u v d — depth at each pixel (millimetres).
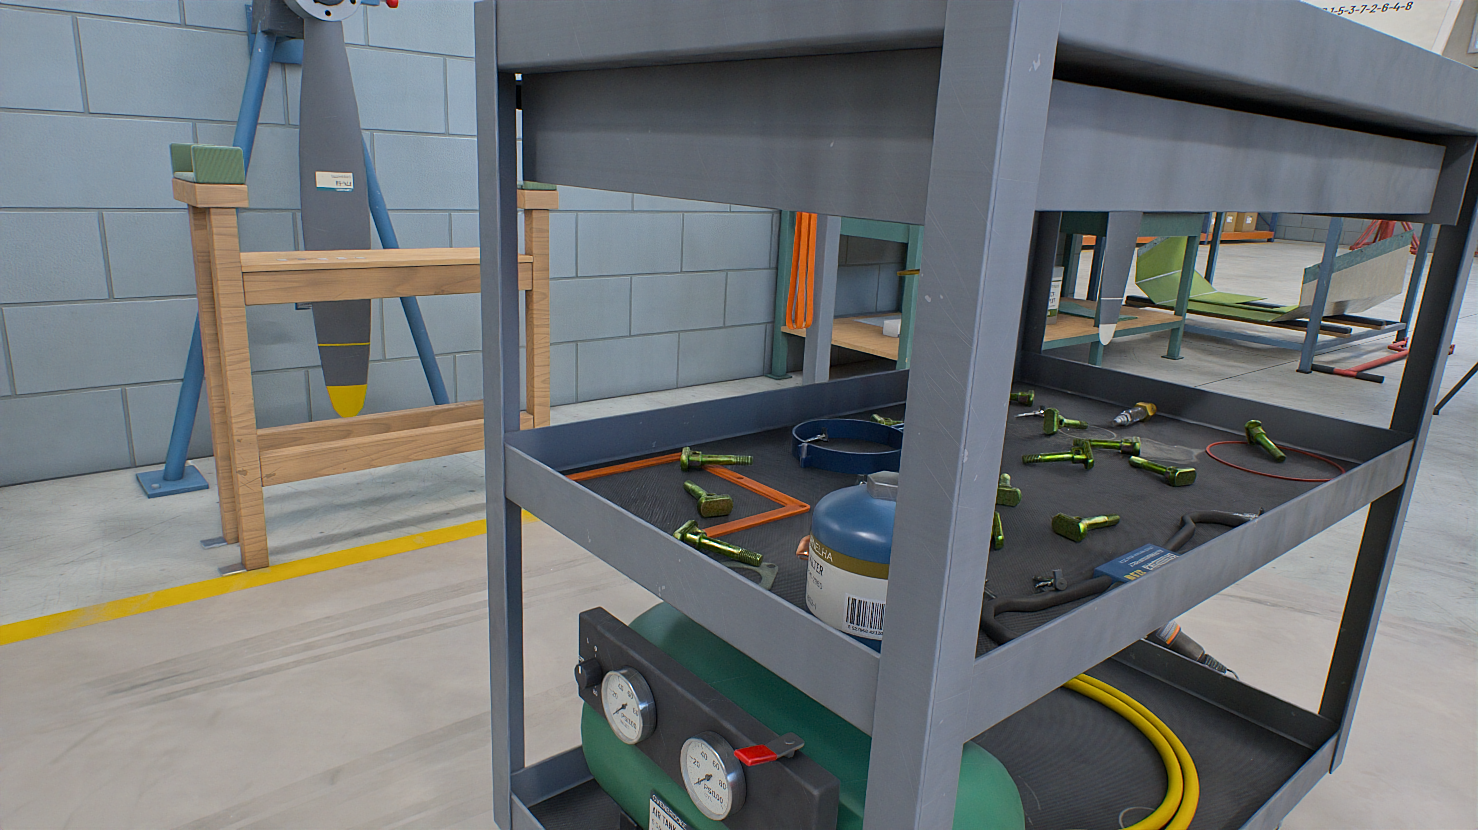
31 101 1945
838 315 3704
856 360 3840
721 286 3277
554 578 1774
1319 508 817
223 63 2151
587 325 2958
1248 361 4319
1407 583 1958
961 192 408
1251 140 622
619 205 2929
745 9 501
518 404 841
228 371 1633
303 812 1128
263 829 1097
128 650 1455
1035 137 407
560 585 1747
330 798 1154
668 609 882
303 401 2447
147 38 2047
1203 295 5267
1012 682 521
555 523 753
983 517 454
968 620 468
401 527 1970
